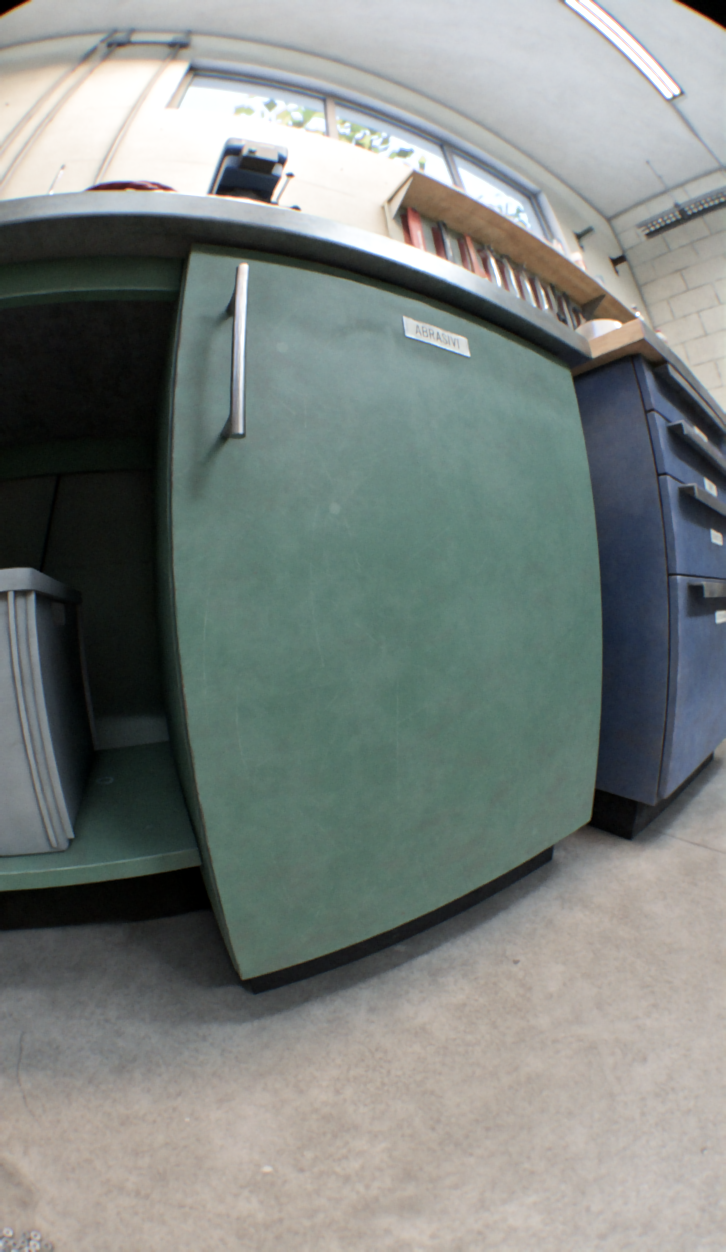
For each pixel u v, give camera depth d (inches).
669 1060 8.24
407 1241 3.77
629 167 50.78
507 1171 5.99
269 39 23.47
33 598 14.04
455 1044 12.48
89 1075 9.38
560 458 19.88
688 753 24.02
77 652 25.50
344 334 13.90
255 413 12.67
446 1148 7.49
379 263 13.58
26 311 11.60
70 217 7.64
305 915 14.40
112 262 10.46
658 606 22.67
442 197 37.35
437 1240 3.67
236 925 13.16
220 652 12.70
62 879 13.21
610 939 16.61
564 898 21.04
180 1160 6.54
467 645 17.14
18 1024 10.66
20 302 9.41
